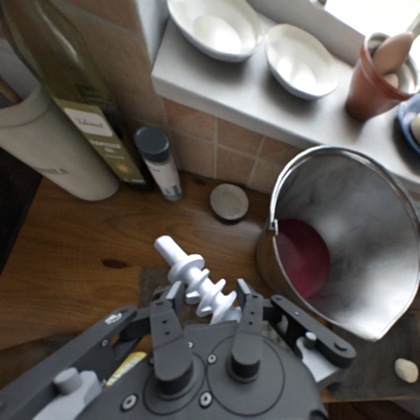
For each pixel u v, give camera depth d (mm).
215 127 262
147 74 204
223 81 219
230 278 351
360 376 394
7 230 267
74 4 158
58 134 199
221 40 221
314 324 78
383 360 420
